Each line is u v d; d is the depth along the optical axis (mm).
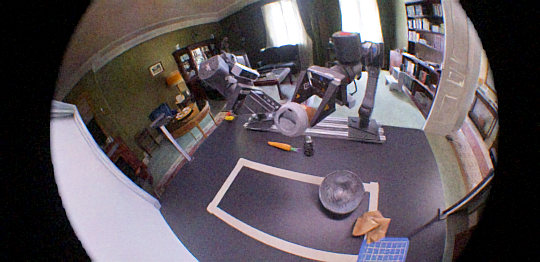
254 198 515
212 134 989
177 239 355
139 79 1968
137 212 268
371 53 273
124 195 266
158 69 2423
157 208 492
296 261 280
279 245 340
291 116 268
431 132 980
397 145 493
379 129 580
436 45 542
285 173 582
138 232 169
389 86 2212
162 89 2707
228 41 4510
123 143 1451
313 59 3940
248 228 411
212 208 501
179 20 2162
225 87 318
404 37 1590
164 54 2463
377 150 522
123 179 342
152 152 2483
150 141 2429
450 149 624
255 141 802
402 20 1322
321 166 561
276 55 3796
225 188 581
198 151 862
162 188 1481
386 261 155
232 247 350
